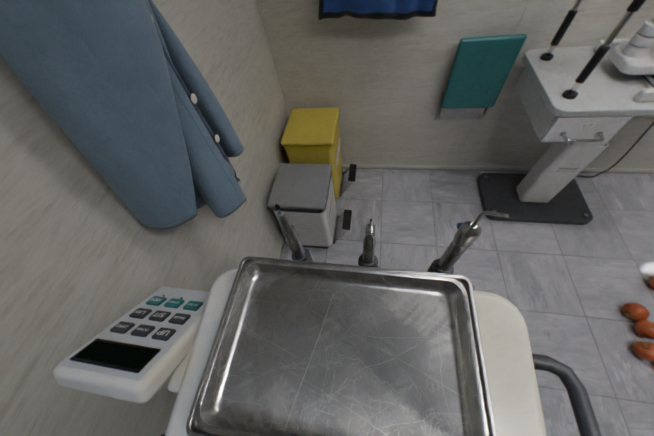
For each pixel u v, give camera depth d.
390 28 1.051
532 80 0.991
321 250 1.459
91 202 0.463
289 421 0.260
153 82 0.370
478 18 0.983
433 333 0.287
